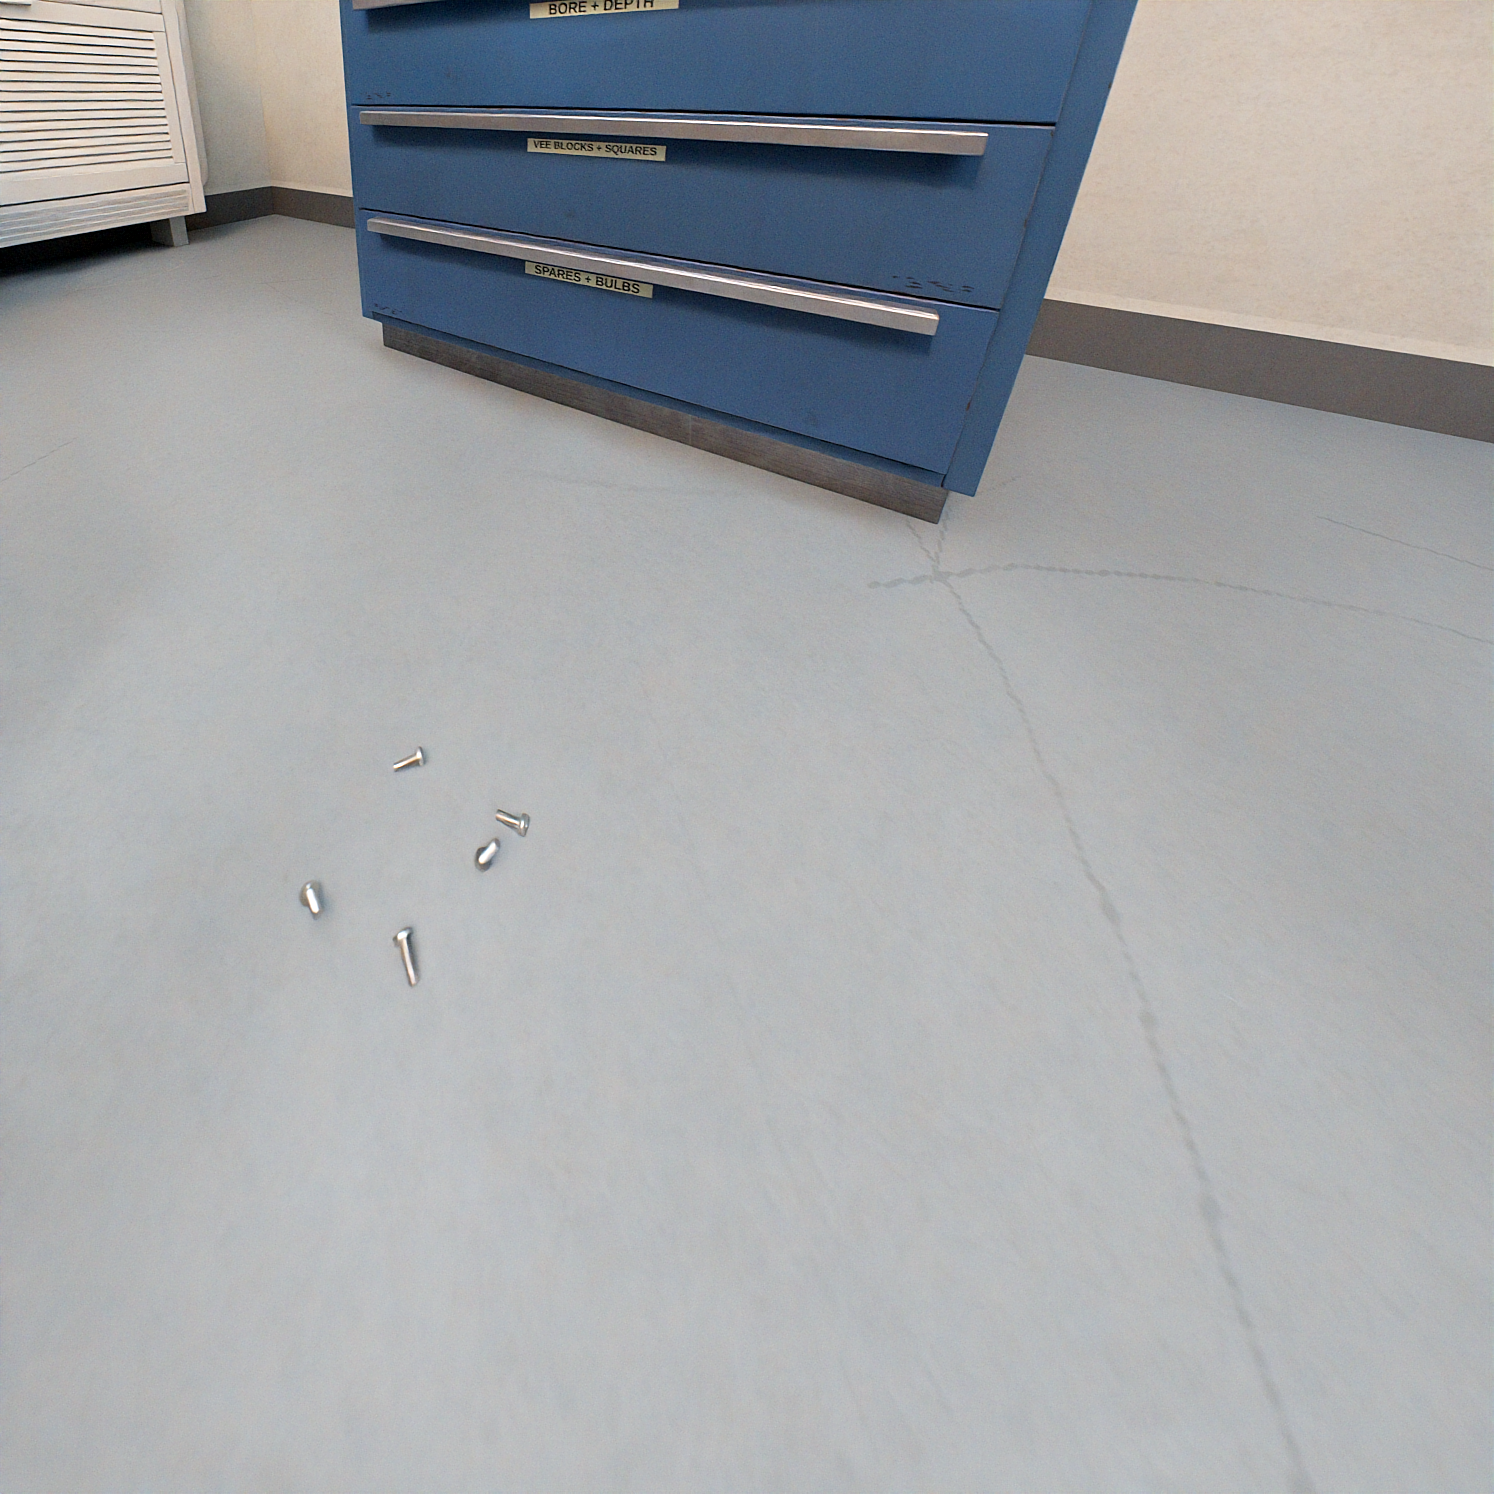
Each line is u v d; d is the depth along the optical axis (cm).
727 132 44.6
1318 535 47.3
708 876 26.4
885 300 43.3
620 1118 19.6
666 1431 14.5
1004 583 43.1
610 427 65.2
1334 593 41.4
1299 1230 17.0
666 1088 20.3
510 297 64.1
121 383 73.7
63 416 65.7
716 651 38.0
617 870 26.7
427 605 41.7
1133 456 59.0
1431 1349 15.0
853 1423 14.5
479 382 75.5
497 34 56.1
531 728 33.2
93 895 25.4
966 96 37.2
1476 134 56.2
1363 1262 16.4
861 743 32.1
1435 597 40.8
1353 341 65.0
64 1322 15.8
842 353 46.1
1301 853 26.4
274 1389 15.0
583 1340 15.7
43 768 30.4
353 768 31.0
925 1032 21.4
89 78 115.2
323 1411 14.7
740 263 48.9
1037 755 31.2
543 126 53.6
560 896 25.7
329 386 73.9
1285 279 67.0
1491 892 24.7
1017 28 34.8
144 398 70.1
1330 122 61.8
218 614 40.5
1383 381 64.3
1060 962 23.2
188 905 25.2
